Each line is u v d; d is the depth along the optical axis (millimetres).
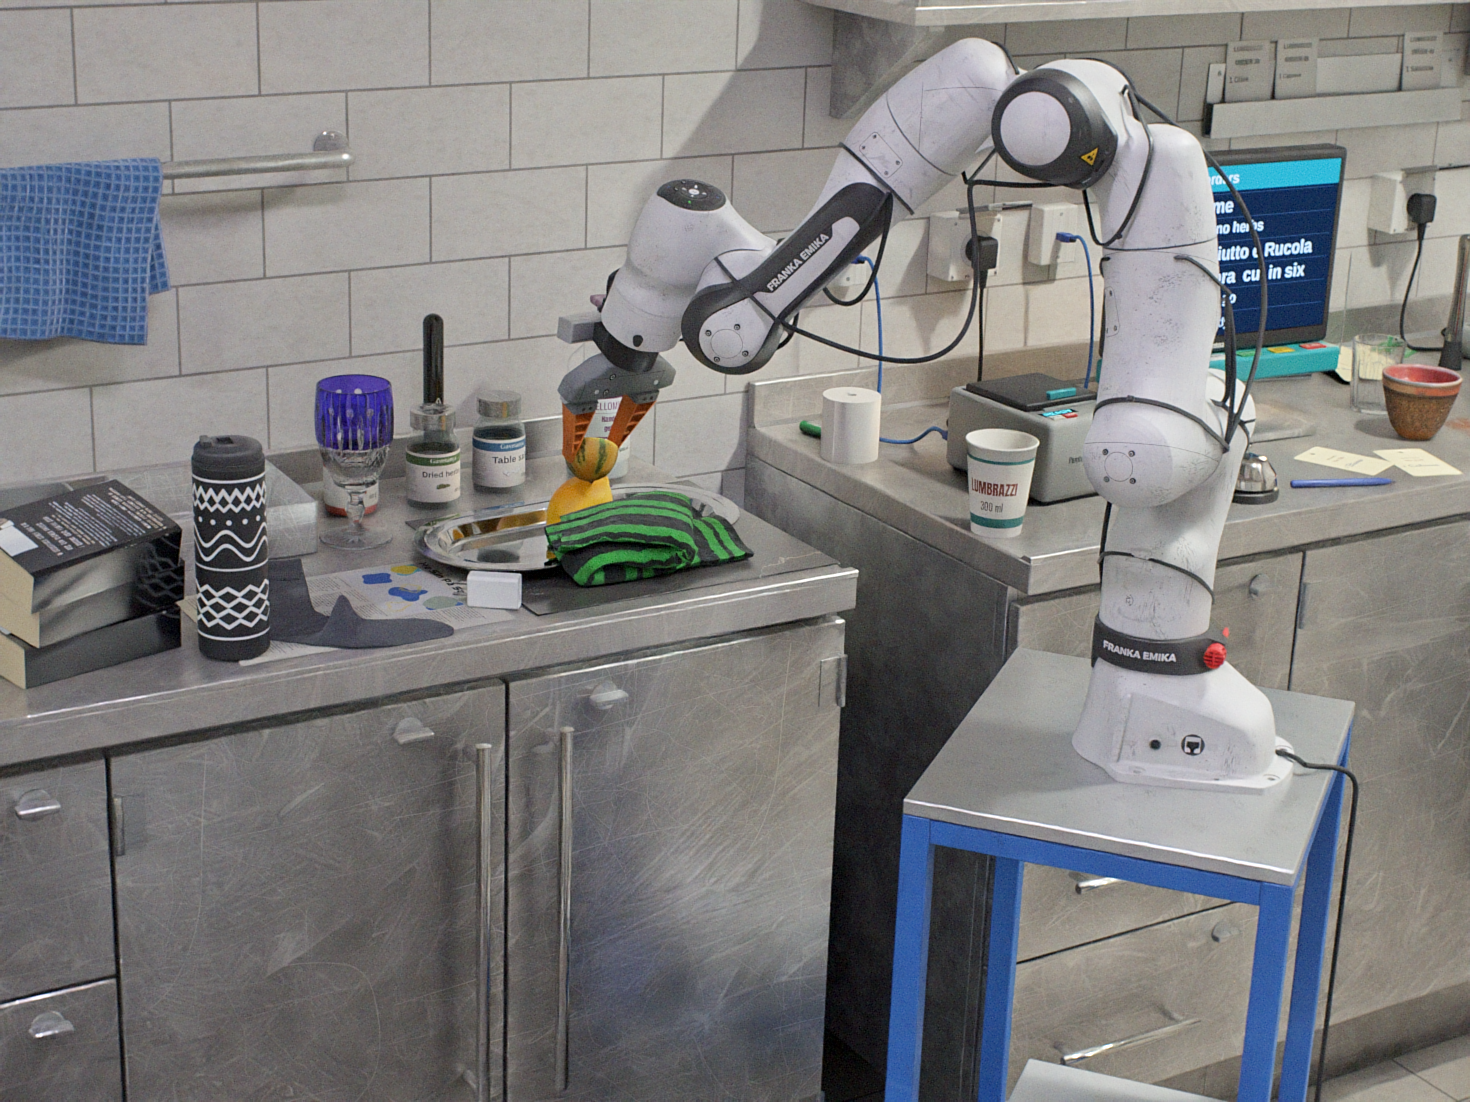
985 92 2389
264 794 2433
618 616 2570
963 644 2914
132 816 2364
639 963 2741
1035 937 2982
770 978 2848
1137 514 2481
